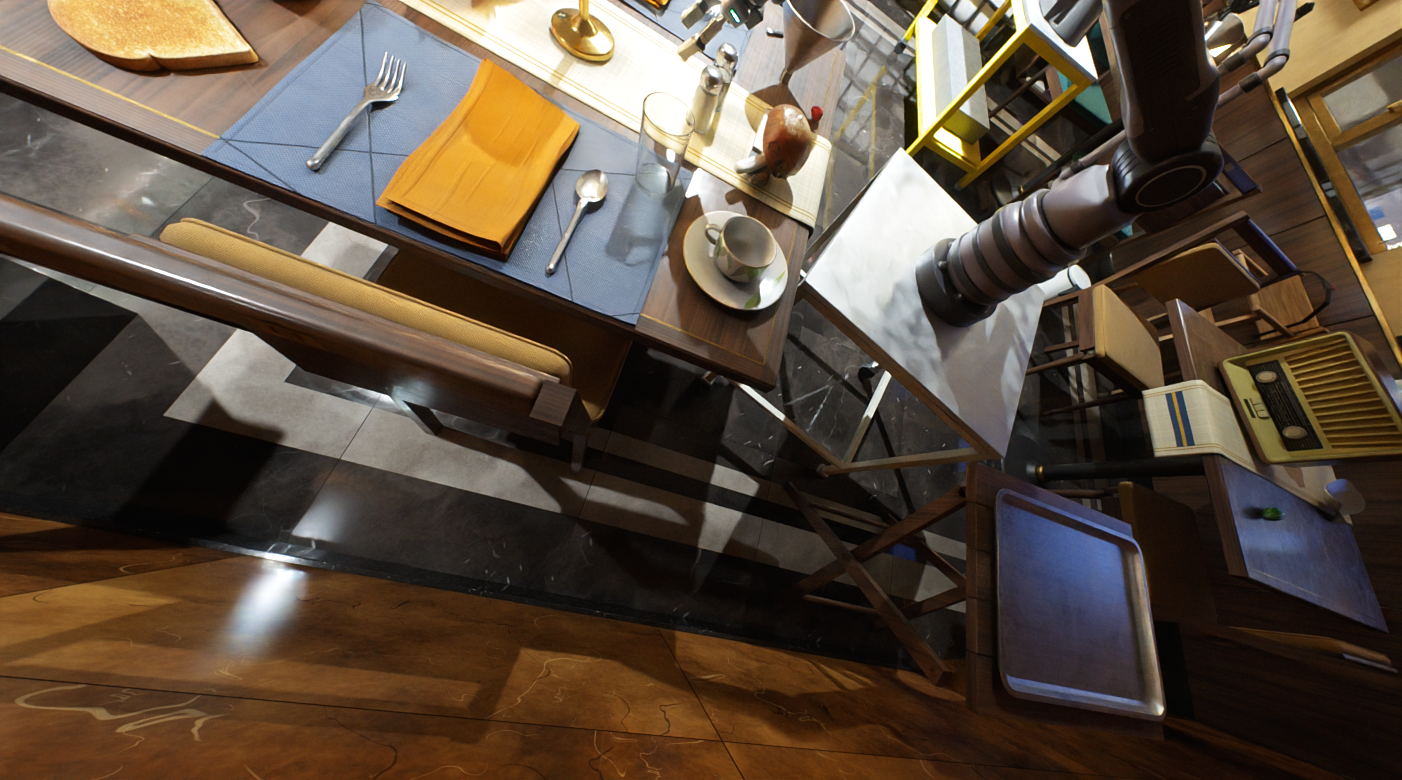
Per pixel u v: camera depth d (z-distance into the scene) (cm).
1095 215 56.0
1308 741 143.8
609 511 109.6
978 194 240.8
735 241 55.1
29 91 32.8
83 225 23.0
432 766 35.0
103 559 57.5
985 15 257.5
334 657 48.0
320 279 33.6
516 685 52.6
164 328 84.8
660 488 116.9
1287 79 217.0
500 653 60.8
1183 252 148.4
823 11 66.8
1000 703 56.2
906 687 102.6
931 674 62.8
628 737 47.3
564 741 43.4
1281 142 209.1
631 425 118.6
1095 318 162.7
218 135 36.7
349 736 36.0
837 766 53.4
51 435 74.8
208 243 31.4
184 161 36.9
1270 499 107.6
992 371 81.1
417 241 41.0
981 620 59.0
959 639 144.4
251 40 40.0
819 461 141.7
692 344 50.4
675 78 62.2
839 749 58.4
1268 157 211.8
